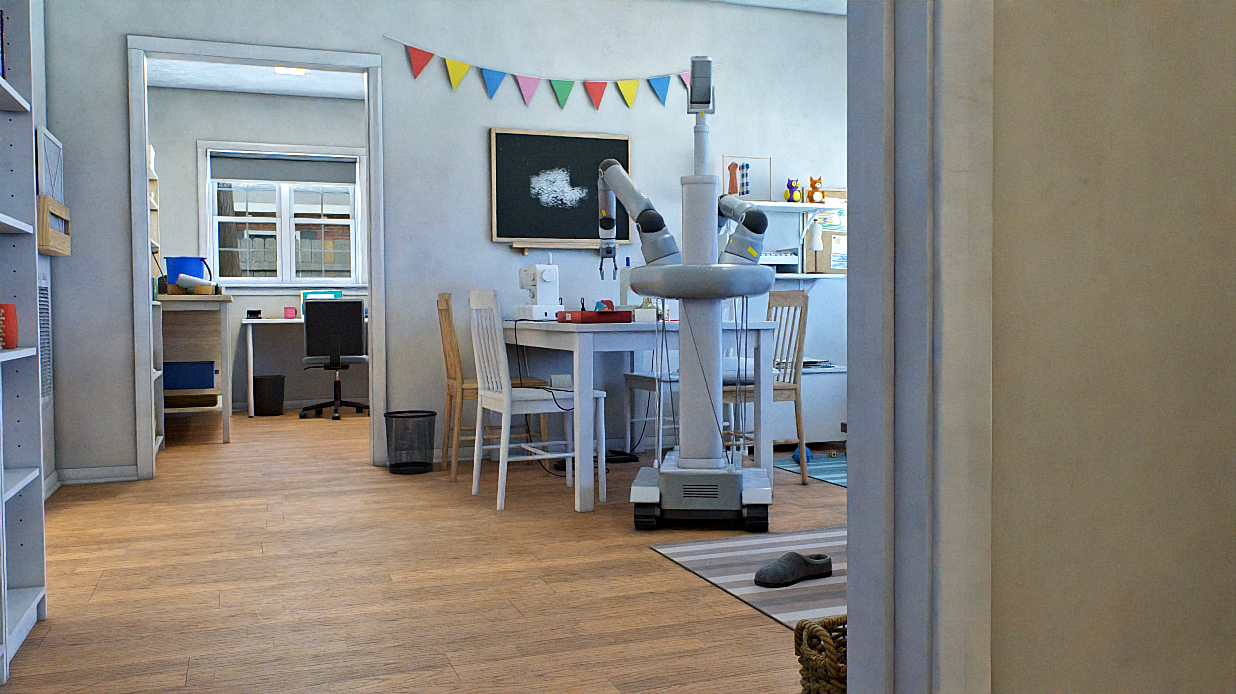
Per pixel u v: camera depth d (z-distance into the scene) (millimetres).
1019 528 884
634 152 5663
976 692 855
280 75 7548
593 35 5560
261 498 4318
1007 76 866
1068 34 887
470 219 5350
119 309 4777
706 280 3524
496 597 2802
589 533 3595
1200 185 947
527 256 5464
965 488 845
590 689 2118
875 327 892
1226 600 974
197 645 2417
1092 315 906
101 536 3606
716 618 2597
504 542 3465
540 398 4069
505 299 5428
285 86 7917
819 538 3468
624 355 5676
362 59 5120
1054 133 885
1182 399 947
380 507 4100
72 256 4703
